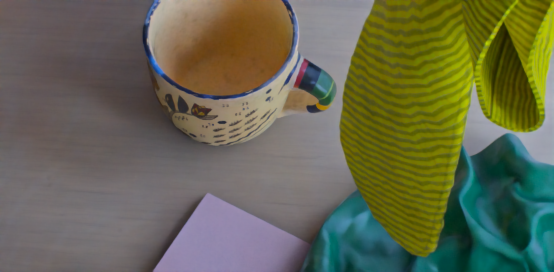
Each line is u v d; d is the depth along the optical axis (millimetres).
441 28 434
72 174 730
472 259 663
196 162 733
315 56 769
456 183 691
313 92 690
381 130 528
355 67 538
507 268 665
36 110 751
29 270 700
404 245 588
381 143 537
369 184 587
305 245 696
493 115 405
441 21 431
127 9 787
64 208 719
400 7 457
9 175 730
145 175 729
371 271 676
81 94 757
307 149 737
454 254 669
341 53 770
